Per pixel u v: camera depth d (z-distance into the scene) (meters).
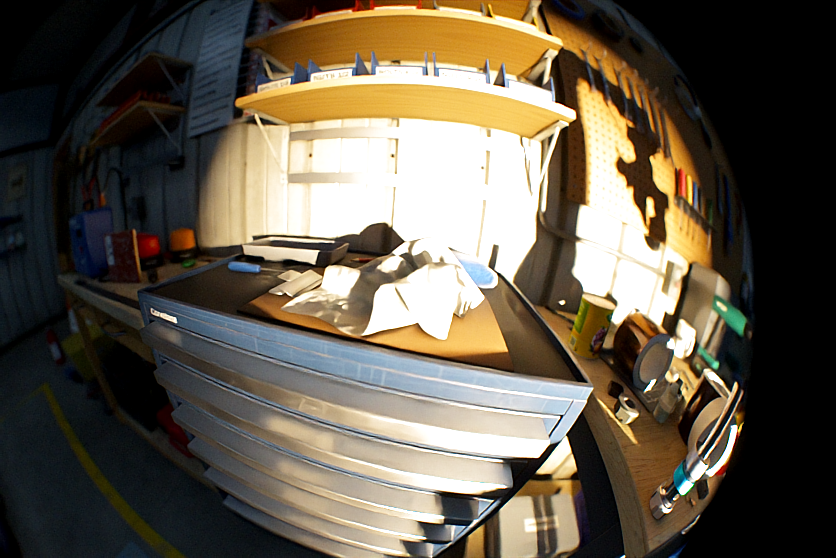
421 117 0.484
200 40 0.529
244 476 0.384
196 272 0.458
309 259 0.514
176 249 0.768
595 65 0.199
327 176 0.629
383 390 0.240
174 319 0.316
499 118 0.371
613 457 0.152
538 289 0.550
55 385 1.097
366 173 0.595
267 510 0.417
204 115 0.648
